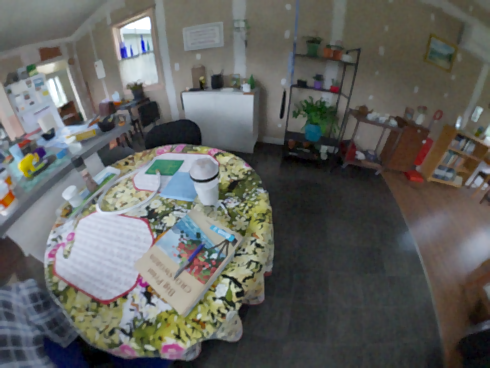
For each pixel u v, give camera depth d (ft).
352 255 3.754
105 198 2.049
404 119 5.210
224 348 2.338
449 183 5.481
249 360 2.161
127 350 0.762
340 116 6.607
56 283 1.005
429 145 5.129
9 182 1.362
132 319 0.968
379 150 6.908
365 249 3.835
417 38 3.369
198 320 1.007
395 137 5.701
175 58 6.675
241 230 1.726
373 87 5.329
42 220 1.565
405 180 6.094
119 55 6.954
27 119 4.525
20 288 0.656
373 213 4.782
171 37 5.998
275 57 5.828
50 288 0.937
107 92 8.714
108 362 1.132
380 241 3.955
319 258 3.798
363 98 5.768
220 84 6.315
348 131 6.905
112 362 1.119
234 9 4.839
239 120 6.570
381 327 2.257
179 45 6.219
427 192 5.399
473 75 2.845
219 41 5.827
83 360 0.763
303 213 4.954
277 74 6.270
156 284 1.175
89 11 4.643
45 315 0.768
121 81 7.946
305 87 5.625
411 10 2.816
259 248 1.500
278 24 4.925
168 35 5.945
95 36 6.144
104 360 1.113
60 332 0.787
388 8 3.178
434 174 5.651
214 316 1.045
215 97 6.164
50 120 3.251
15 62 3.478
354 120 6.495
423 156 5.558
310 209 5.066
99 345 0.733
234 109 6.314
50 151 2.402
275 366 2.048
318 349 2.208
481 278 1.681
